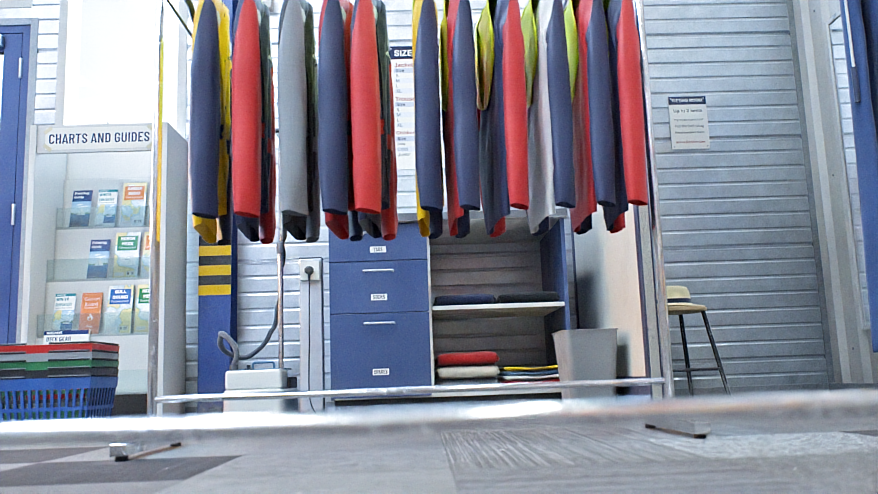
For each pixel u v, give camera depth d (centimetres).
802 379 423.1
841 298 413.7
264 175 228.2
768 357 425.7
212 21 215.0
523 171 210.6
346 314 354.9
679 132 442.0
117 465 185.4
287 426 63.6
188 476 157.5
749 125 444.4
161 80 234.2
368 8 216.0
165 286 382.9
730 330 426.3
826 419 251.4
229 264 409.1
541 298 366.0
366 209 212.2
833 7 412.5
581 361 319.1
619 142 217.2
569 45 245.7
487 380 360.5
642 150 212.1
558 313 377.6
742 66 449.7
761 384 422.2
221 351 379.6
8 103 436.5
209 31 213.5
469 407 64.7
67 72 441.2
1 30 442.7
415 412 64.2
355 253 359.2
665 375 224.3
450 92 216.6
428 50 212.9
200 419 63.8
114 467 180.9
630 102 212.6
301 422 63.7
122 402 406.6
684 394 420.3
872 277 300.9
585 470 144.1
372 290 356.8
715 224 435.1
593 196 216.5
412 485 132.4
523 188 210.2
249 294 423.3
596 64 213.0
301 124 211.1
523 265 429.0
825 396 65.3
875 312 299.2
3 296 420.2
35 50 440.6
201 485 142.5
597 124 211.6
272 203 244.5
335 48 212.9
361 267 358.3
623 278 326.3
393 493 124.0
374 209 209.8
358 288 356.8
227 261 409.3
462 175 208.7
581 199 226.3
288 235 428.4
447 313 380.8
